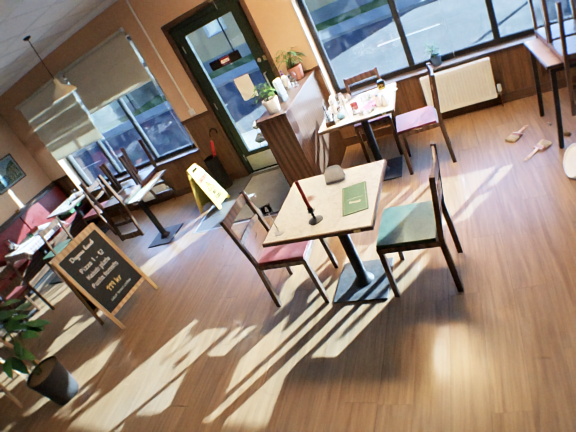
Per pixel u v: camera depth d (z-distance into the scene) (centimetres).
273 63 435.8
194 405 251.7
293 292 302.9
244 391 244.1
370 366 219.4
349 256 262.8
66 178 656.1
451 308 225.9
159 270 433.4
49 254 521.7
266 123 347.7
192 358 291.1
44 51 496.5
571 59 246.3
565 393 157.1
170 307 362.2
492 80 373.9
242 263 369.0
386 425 186.5
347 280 284.8
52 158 634.6
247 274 350.6
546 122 331.0
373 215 207.7
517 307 205.0
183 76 476.5
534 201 262.4
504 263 233.3
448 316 222.4
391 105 321.5
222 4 410.1
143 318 367.2
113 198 457.1
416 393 193.3
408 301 245.4
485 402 172.8
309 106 392.4
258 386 242.8
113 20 450.3
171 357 302.5
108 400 291.3
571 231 226.5
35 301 532.4
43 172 660.3
